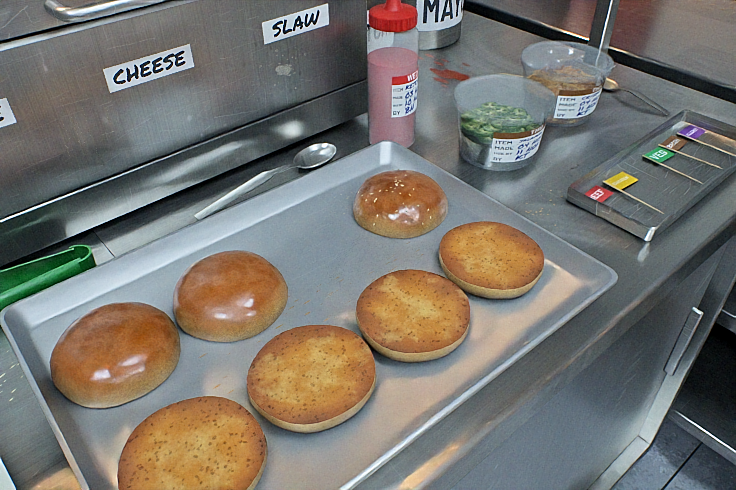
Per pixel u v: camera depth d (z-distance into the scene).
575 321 0.557
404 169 0.746
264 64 0.694
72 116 0.581
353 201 0.701
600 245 0.638
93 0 0.548
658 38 1.058
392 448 0.433
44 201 0.606
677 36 1.064
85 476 0.422
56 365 0.493
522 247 0.603
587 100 0.801
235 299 0.536
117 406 0.491
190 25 0.614
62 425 0.458
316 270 0.612
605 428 1.016
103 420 0.481
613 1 0.905
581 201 0.680
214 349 0.535
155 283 0.601
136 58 0.594
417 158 0.728
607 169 0.738
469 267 0.582
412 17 0.688
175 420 0.456
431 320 0.530
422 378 0.509
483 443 0.474
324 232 0.658
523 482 0.734
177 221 0.678
